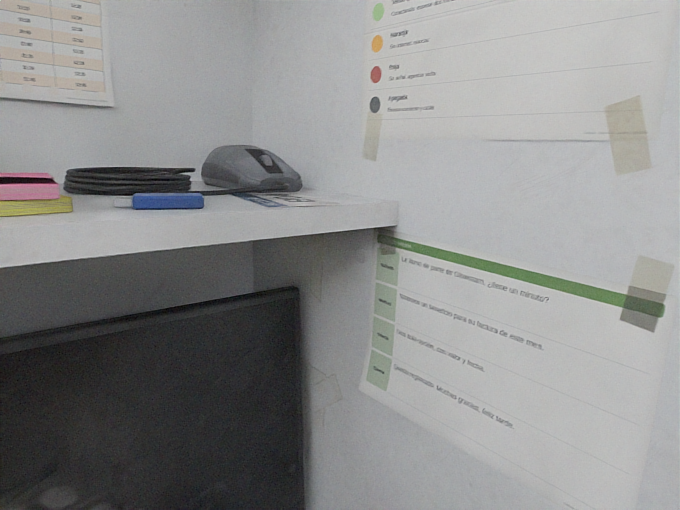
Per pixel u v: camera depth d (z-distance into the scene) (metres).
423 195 0.363
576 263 0.282
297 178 0.415
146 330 0.373
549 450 0.306
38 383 0.332
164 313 0.381
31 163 0.415
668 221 0.245
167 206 0.295
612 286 0.268
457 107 0.330
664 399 0.255
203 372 0.406
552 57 0.279
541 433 0.310
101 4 0.425
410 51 0.355
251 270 0.566
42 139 0.416
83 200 0.325
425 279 0.369
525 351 0.312
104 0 0.425
